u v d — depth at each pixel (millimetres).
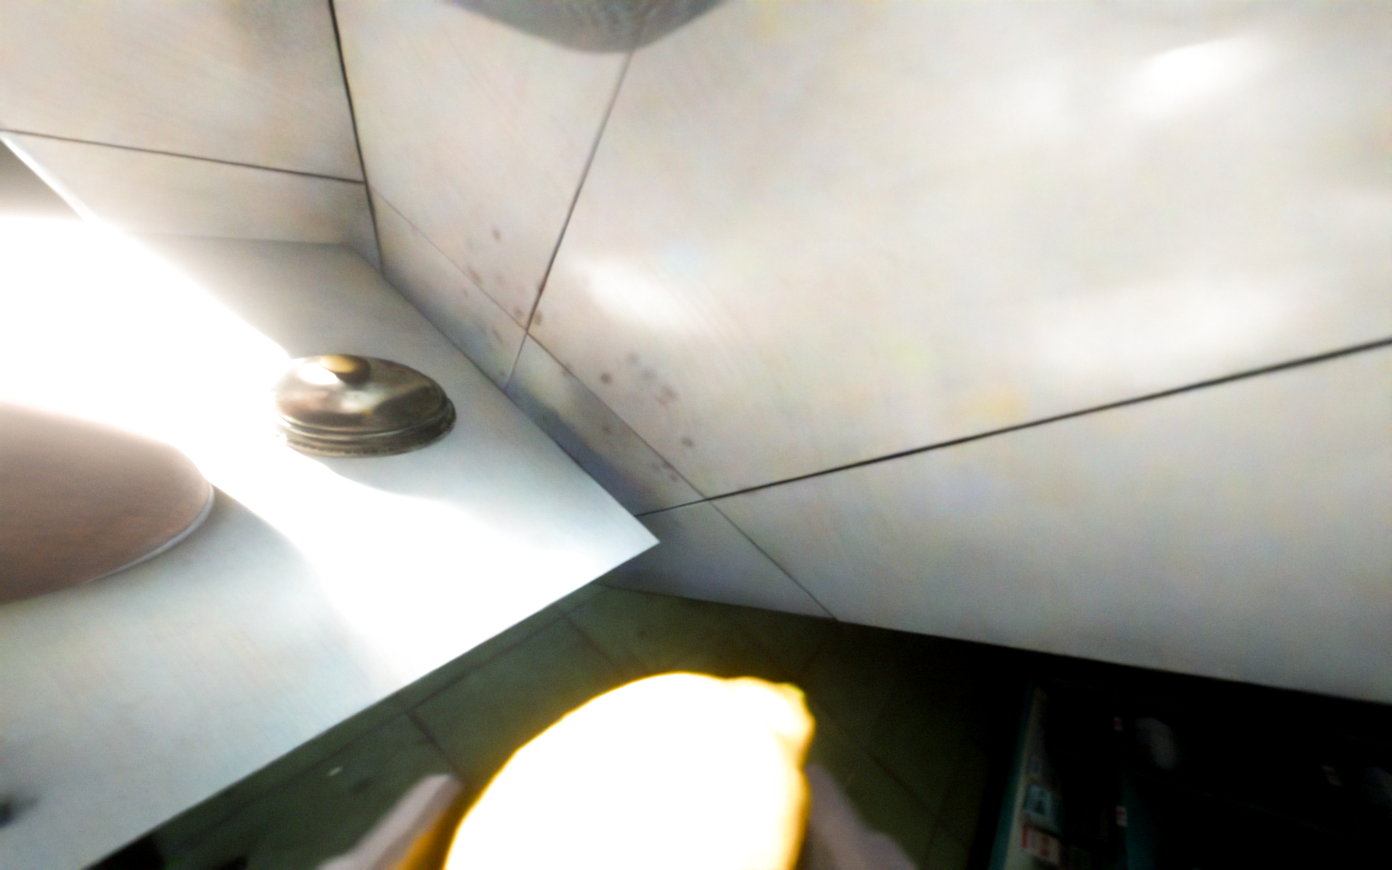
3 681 146
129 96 220
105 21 193
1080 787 1109
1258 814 799
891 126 105
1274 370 91
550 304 256
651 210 166
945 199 107
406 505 241
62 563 126
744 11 110
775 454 207
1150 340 98
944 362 131
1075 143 88
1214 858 910
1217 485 107
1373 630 104
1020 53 85
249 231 320
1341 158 71
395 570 219
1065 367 112
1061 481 130
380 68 223
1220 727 1015
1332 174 72
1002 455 137
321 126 270
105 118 225
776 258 145
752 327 170
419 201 283
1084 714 1267
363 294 318
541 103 170
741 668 945
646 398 251
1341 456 90
